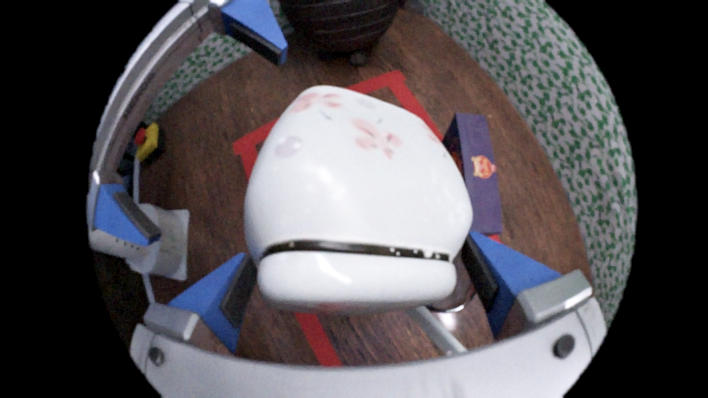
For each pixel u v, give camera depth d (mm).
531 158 354
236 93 423
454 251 80
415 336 305
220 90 432
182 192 379
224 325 70
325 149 63
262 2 68
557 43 184
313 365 301
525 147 360
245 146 389
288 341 311
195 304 65
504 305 61
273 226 62
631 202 145
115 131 55
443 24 422
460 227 78
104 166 56
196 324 55
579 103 215
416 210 69
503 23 267
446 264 73
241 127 400
